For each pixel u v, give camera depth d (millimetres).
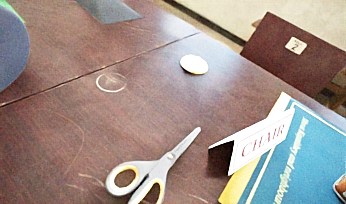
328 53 788
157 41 593
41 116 320
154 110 393
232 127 416
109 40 530
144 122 366
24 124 304
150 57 523
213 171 330
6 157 265
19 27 330
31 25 487
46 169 267
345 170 412
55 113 331
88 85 395
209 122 409
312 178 373
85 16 588
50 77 384
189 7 2767
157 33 630
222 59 619
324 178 381
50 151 285
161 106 406
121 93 403
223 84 522
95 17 596
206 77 524
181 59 544
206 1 2568
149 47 557
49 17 533
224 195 305
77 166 280
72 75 403
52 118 323
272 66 923
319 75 821
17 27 325
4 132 287
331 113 560
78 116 338
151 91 430
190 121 397
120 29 587
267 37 911
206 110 433
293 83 885
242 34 2466
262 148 371
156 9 771
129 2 750
